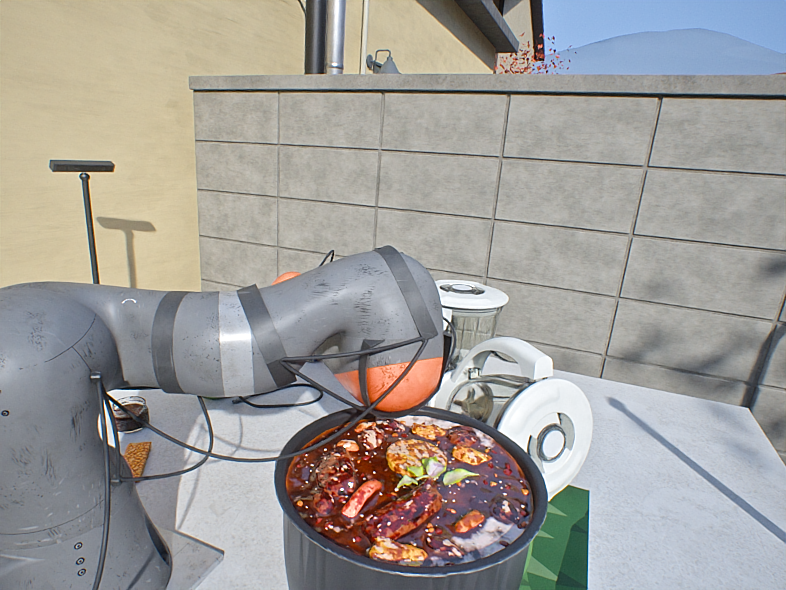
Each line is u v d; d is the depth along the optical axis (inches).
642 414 48.68
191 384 21.53
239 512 32.34
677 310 54.81
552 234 58.11
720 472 39.75
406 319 23.18
